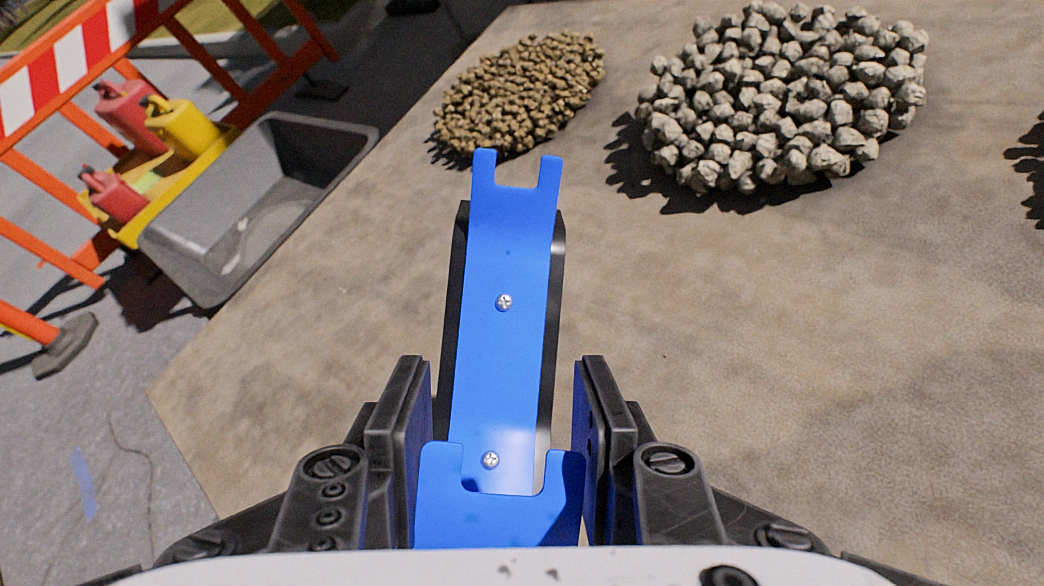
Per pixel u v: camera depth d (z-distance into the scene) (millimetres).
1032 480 251
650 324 391
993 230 326
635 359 379
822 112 406
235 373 578
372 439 98
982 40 414
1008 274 308
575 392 136
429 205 610
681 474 94
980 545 245
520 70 658
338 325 550
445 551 64
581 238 474
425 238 575
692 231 425
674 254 419
